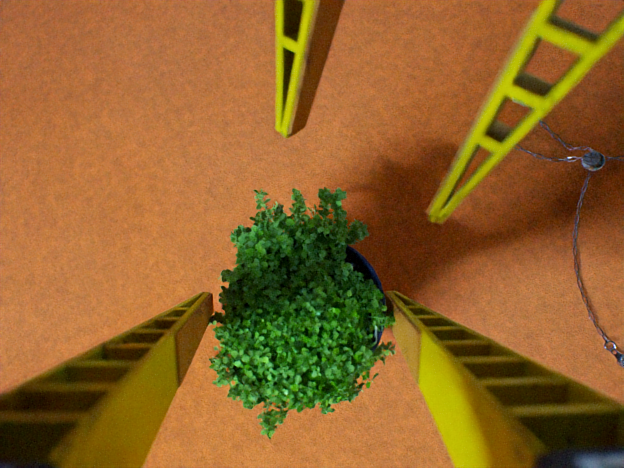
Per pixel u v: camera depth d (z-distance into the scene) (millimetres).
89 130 248
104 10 259
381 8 234
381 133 224
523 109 216
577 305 199
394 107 225
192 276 227
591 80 213
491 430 81
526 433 72
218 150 235
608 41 78
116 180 241
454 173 109
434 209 117
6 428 77
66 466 66
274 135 232
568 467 63
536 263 204
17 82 260
